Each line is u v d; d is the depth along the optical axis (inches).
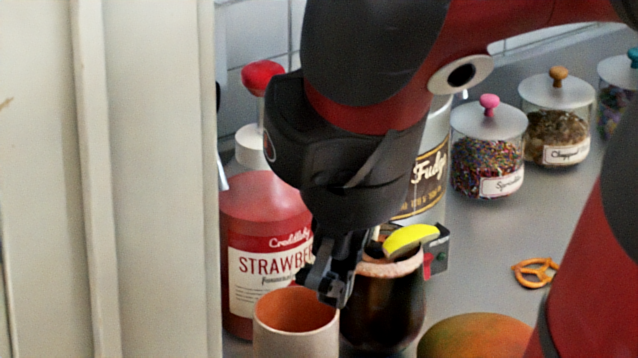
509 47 79.13
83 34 33.75
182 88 36.41
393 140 41.30
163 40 35.56
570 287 28.07
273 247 61.91
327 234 44.47
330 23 38.61
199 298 39.37
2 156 34.46
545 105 74.03
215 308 40.08
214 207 38.68
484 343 57.96
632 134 25.97
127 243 37.40
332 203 43.46
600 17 40.01
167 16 35.35
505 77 77.88
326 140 41.01
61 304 37.06
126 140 36.14
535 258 69.16
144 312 38.57
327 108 40.75
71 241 36.46
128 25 34.87
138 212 37.20
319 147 41.11
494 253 69.90
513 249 70.18
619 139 26.46
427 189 65.10
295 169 41.69
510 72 77.93
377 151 41.31
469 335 58.43
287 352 59.72
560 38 80.91
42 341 37.20
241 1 68.87
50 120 34.77
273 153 42.01
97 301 37.07
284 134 41.03
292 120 41.10
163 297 38.71
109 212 36.11
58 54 34.18
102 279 36.81
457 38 39.09
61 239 36.28
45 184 35.40
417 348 60.13
